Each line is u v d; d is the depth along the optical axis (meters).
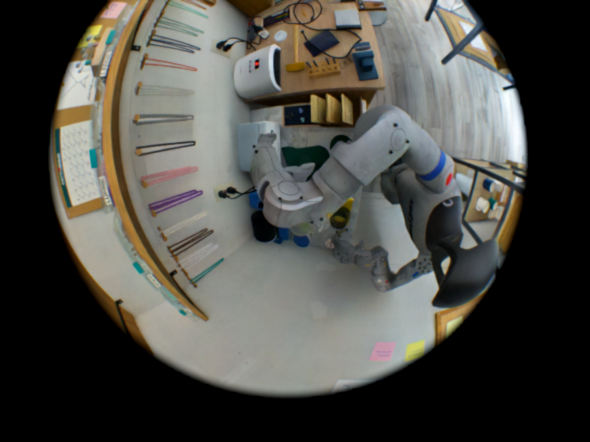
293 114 0.565
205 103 0.448
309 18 0.395
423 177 0.168
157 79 0.261
